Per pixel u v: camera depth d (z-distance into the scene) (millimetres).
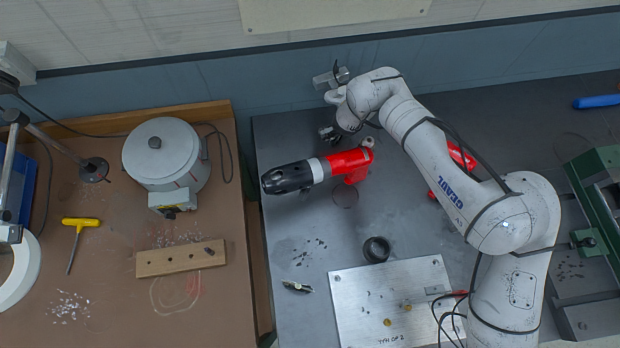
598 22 900
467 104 1075
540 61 1026
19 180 849
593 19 885
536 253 421
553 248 426
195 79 856
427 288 837
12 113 662
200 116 968
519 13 821
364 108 615
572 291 820
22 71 690
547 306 854
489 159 1004
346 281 845
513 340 457
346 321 811
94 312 797
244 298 813
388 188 965
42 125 901
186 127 821
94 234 865
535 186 408
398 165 992
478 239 419
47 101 846
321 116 1051
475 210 411
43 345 770
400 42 849
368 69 929
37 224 873
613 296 842
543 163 1001
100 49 722
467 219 426
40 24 645
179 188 825
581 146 1024
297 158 996
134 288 818
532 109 1071
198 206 896
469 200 418
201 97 928
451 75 1020
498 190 403
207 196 907
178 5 653
